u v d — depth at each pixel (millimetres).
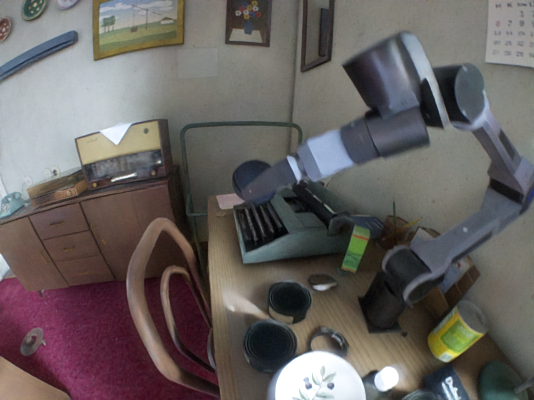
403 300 274
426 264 251
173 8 603
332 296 404
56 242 873
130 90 869
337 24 545
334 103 782
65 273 1012
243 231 535
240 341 316
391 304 294
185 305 1265
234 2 664
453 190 376
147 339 251
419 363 266
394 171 567
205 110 1105
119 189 868
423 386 231
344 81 665
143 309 252
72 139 896
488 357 240
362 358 288
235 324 343
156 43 723
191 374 334
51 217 780
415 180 493
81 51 569
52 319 980
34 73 486
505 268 260
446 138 353
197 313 1220
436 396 190
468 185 330
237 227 563
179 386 831
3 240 687
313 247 481
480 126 126
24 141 715
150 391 782
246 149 1347
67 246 917
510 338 233
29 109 613
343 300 394
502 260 267
